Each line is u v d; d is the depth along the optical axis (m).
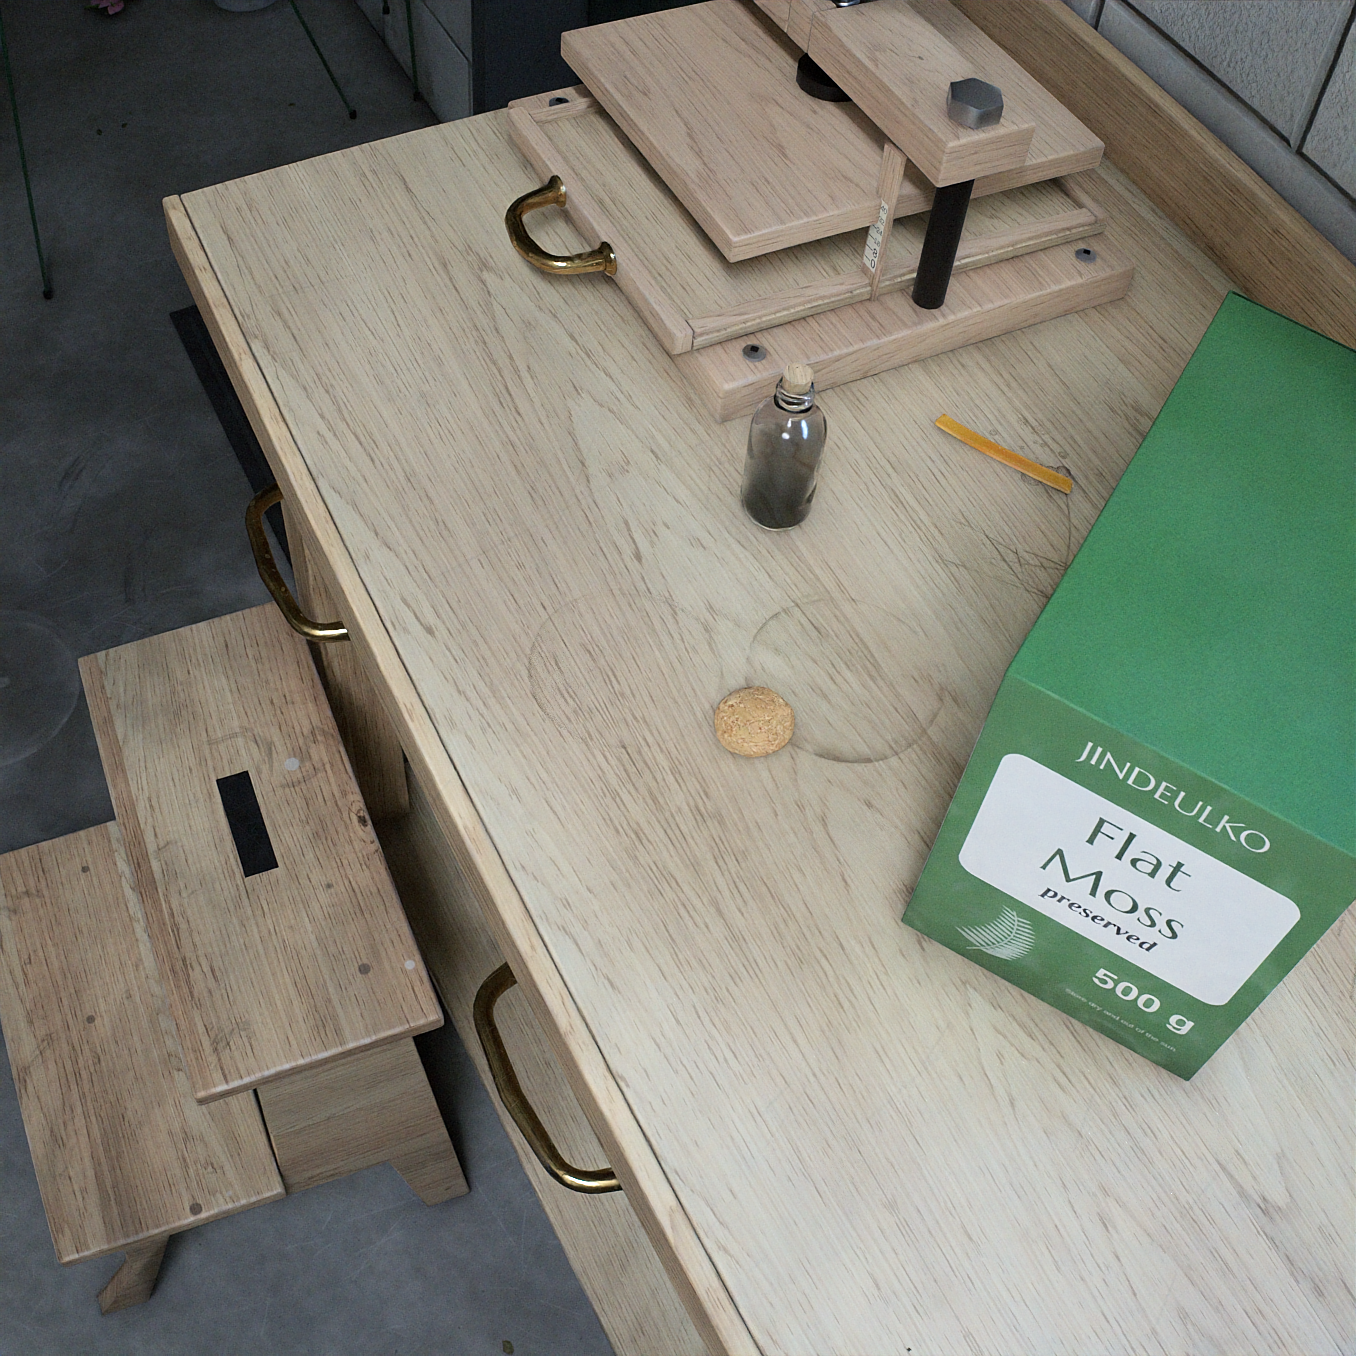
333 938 1.131
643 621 0.813
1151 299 0.990
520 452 0.876
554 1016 0.684
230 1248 1.466
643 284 0.894
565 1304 1.457
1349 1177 0.654
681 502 0.861
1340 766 0.542
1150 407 0.930
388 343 0.922
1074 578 0.585
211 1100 1.065
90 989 1.353
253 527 0.965
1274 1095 0.677
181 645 1.273
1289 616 0.581
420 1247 1.481
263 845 1.171
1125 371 0.947
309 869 1.162
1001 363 0.943
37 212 2.345
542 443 0.881
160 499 2.013
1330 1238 0.637
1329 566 0.597
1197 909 0.590
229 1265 1.456
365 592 0.813
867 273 0.914
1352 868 0.524
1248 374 0.660
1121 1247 0.634
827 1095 0.669
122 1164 1.263
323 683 1.392
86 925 1.389
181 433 2.082
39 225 2.326
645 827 0.742
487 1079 1.437
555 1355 1.428
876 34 0.859
